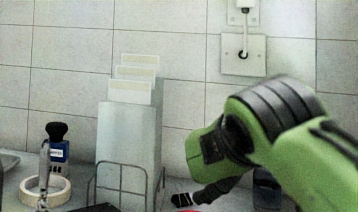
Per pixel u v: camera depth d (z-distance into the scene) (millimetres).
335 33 672
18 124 852
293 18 695
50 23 848
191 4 755
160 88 680
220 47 731
